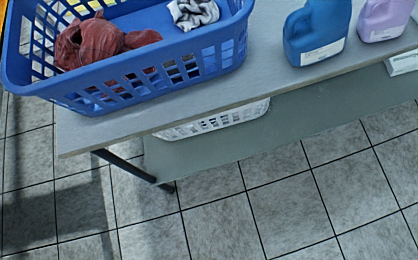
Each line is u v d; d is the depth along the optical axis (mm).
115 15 1059
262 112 1477
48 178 1613
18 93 639
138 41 916
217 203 1550
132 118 888
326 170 1619
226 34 763
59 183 1600
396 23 919
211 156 1433
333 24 831
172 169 1405
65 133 866
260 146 1451
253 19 1049
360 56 967
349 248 1425
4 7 1265
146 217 1517
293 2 1079
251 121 1513
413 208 1502
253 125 1503
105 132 867
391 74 1588
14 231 1462
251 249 1438
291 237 1461
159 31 1030
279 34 1016
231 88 927
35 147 1704
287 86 926
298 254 1421
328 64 957
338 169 1619
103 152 993
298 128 1488
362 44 988
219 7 1071
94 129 872
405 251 1404
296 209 1527
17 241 1437
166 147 1458
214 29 705
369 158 1640
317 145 1687
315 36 850
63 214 1517
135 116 891
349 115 1511
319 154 1662
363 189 1562
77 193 1574
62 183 1600
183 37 696
